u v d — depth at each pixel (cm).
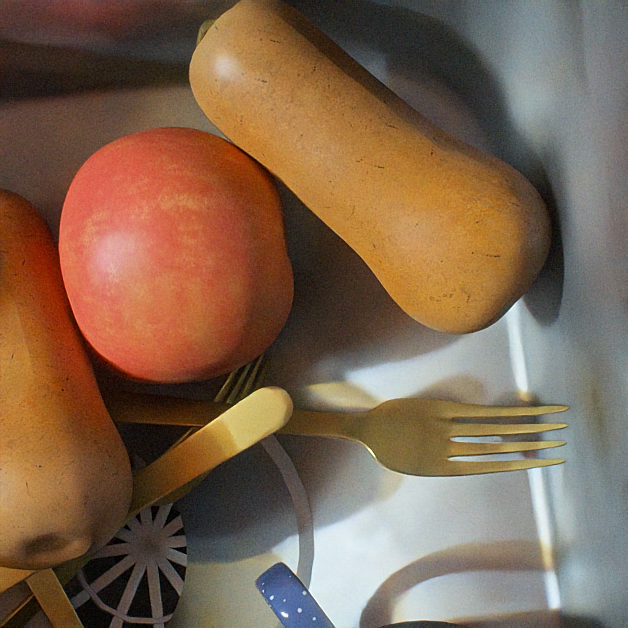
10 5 56.4
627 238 50.2
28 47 60.0
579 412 57.4
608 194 51.5
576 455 58.4
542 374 61.7
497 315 57.0
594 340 54.7
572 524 59.9
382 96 56.9
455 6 59.5
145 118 64.5
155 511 67.8
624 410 52.4
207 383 63.1
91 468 54.8
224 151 57.6
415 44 63.5
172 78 64.3
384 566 62.3
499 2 57.3
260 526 62.4
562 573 62.0
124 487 56.1
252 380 62.4
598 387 54.9
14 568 56.6
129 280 55.7
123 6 57.7
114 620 61.8
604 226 52.3
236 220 56.0
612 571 55.7
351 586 62.2
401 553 62.4
